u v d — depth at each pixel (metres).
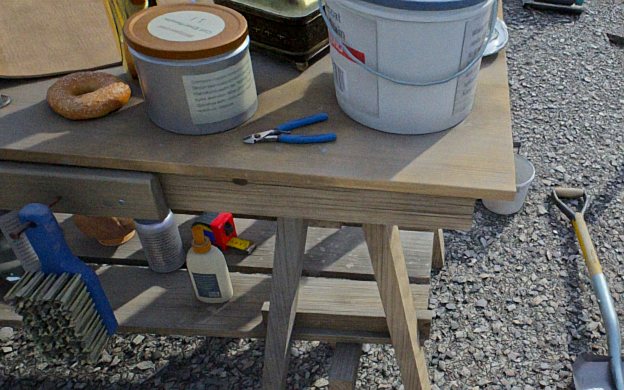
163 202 0.710
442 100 0.764
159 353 1.316
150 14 0.696
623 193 2.051
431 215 0.758
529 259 1.723
